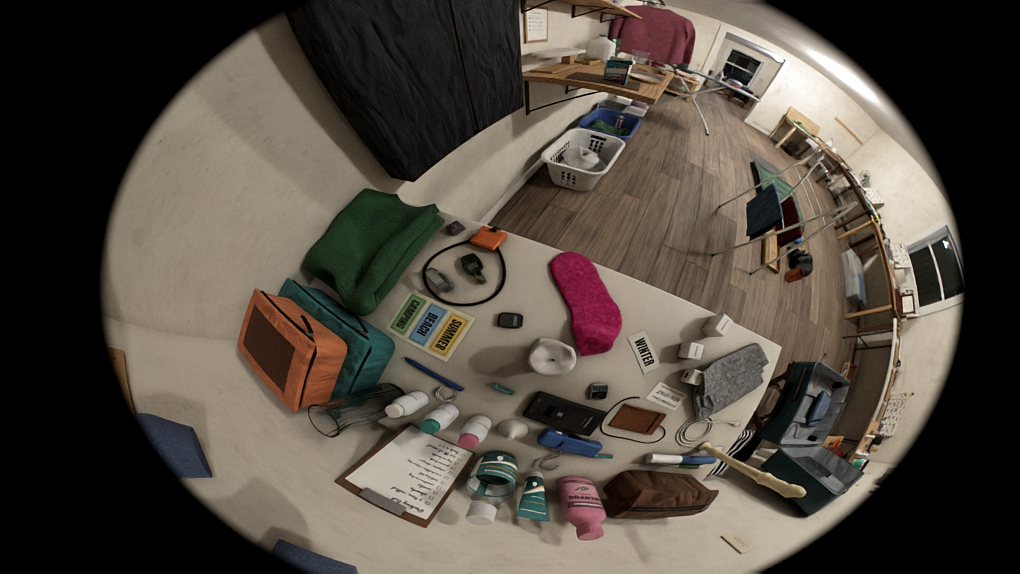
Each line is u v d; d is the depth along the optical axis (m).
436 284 0.422
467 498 0.246
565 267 0.470
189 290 0.138
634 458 0.348
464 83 0.370
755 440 0.692
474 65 0.325
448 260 0.487
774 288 1.200
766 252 1.281
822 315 1.108
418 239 0.459
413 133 0.401
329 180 0.386
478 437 0.305
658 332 0.435
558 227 1.334
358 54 0.116
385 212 0.514
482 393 0.405
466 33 0.196
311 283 0.478
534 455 0.361
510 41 0.295
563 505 0.232
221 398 0.120
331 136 0.301
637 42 0.613
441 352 0.427
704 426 0.361
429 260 0.482
